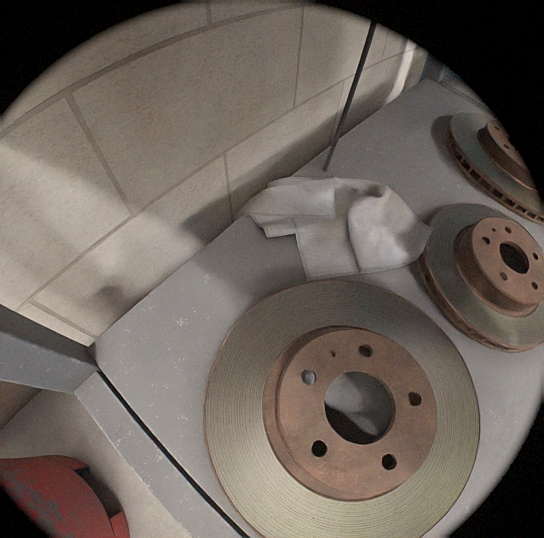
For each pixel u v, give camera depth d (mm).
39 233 317
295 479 257
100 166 324
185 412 312
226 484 257
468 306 333
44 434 472
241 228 420
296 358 275
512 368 317
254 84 414
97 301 481
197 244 605
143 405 316
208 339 348
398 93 887
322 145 736
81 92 247
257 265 391
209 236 620
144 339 350
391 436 242
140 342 349
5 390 426
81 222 356
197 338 349
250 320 328
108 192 358
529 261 326
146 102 310
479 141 472
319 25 405
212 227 606
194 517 267
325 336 284
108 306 513
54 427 478
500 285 312
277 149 591
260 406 288
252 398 291
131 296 548
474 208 403
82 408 493
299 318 327
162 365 336
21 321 239
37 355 240
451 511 254
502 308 330
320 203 426
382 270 381
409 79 872
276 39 374
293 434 246
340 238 404
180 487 279
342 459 236
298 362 274
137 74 277
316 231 405
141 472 286
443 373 294
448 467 253
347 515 241
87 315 483
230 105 411
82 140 285
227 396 293
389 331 317
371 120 533
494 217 358
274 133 544
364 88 685
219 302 369
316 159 481
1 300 328
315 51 452
